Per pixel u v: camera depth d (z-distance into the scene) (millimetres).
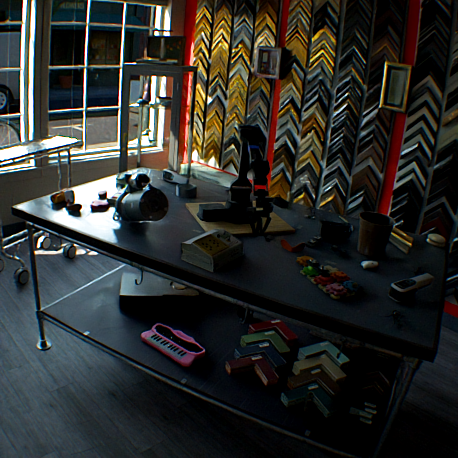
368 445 1553
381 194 3108
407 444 1882
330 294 1518
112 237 1808
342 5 2962
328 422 1705
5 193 3550
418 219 2917
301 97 3400
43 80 3441
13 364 2190
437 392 2245
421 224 2906
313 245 1898
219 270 1622
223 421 2007
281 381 1941
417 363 1314
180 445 1840
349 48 2993
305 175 3538
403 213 2993
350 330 1342
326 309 1423
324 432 1651
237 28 3720
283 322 2403
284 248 1856
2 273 3081
